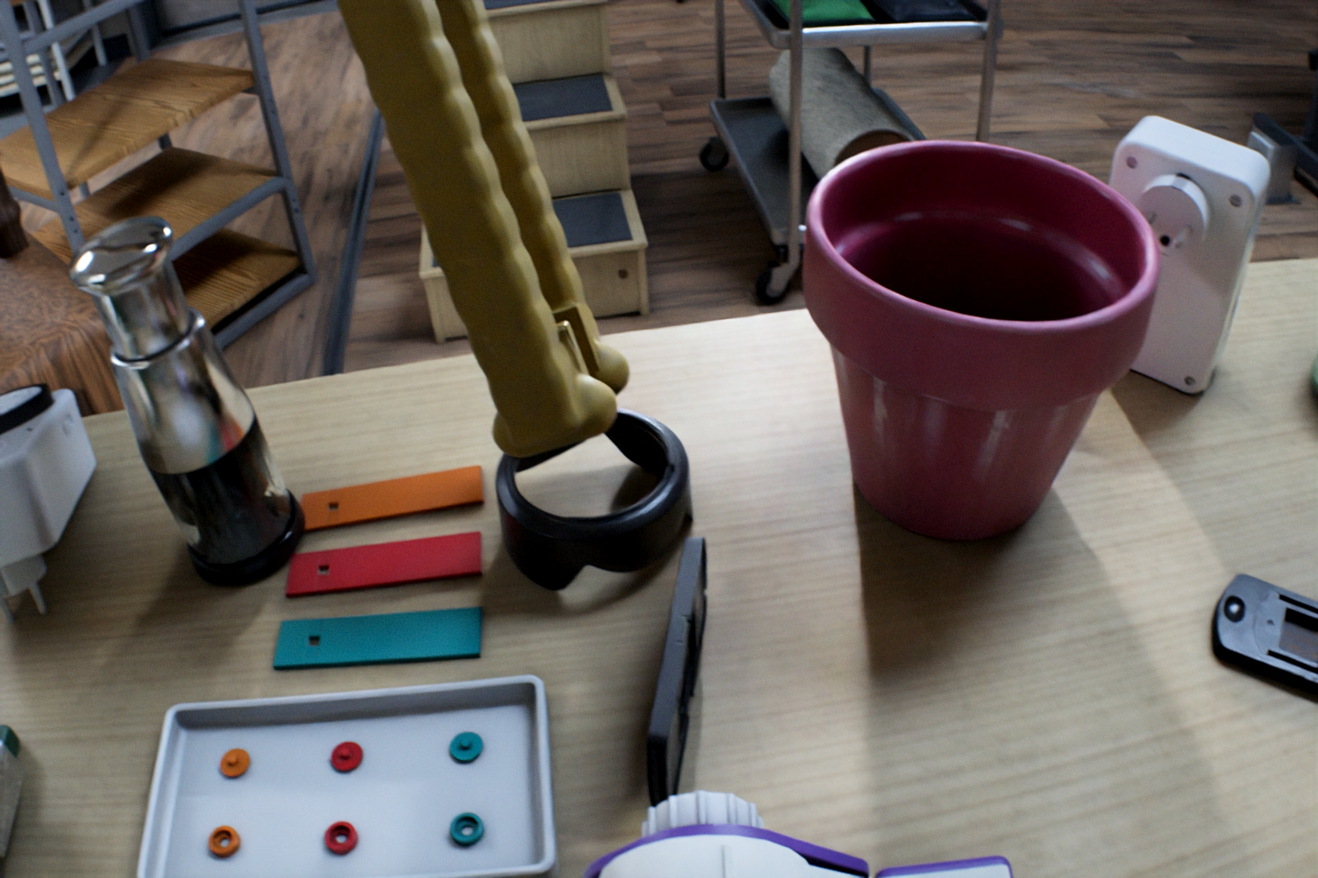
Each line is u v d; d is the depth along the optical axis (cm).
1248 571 40.4
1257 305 55.3
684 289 202.0
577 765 36.1
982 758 35.1
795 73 163.8
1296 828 31.1
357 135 271.3
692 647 39.3
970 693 37.3
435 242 35.7
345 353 192.8
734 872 24.6
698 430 49.4
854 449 43.5
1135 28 319.6
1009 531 43.3
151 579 43.7
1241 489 44.1
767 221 188.5
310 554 44.2
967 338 33.6
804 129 197.6
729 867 24.7
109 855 33.1
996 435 37.3
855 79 198.5
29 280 89.7
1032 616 39.8
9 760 33.2
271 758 36.1
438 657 39.8
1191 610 39.2
